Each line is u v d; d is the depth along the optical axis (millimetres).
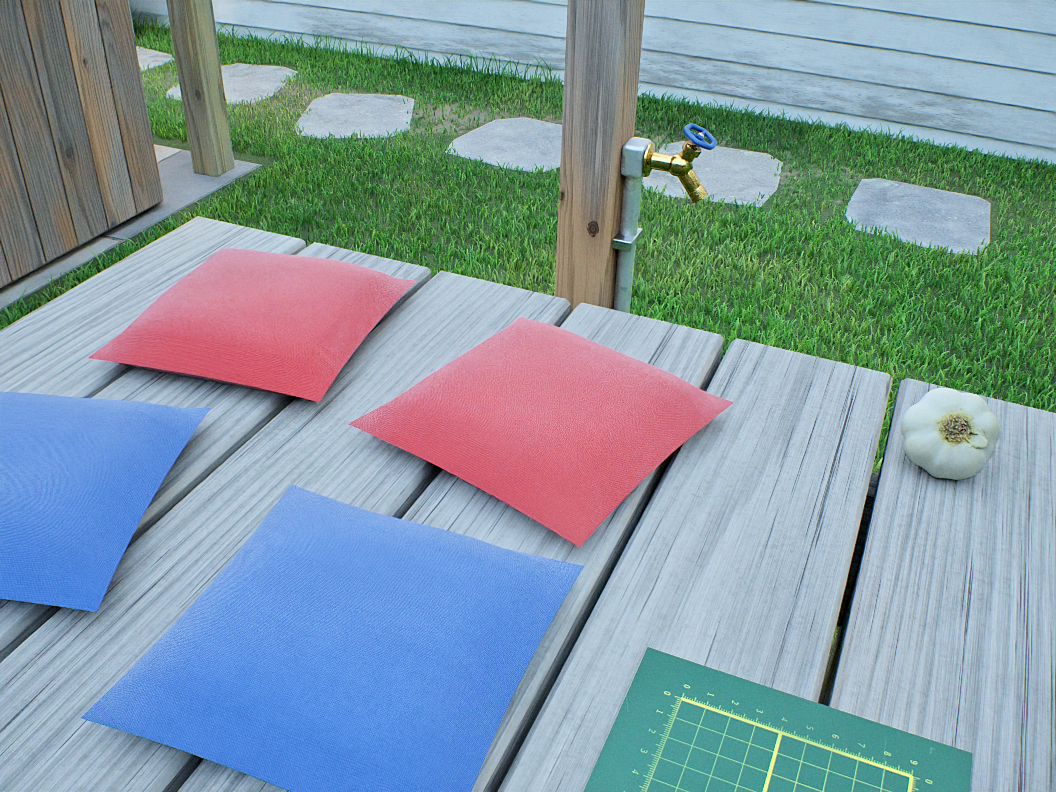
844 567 455
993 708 388
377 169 2835
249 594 387
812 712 382
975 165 3000
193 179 2789
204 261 696
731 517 481
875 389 580
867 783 356
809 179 2872
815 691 395
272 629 371
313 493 465
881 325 2158
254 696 349
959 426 495
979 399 503
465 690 357
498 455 474
